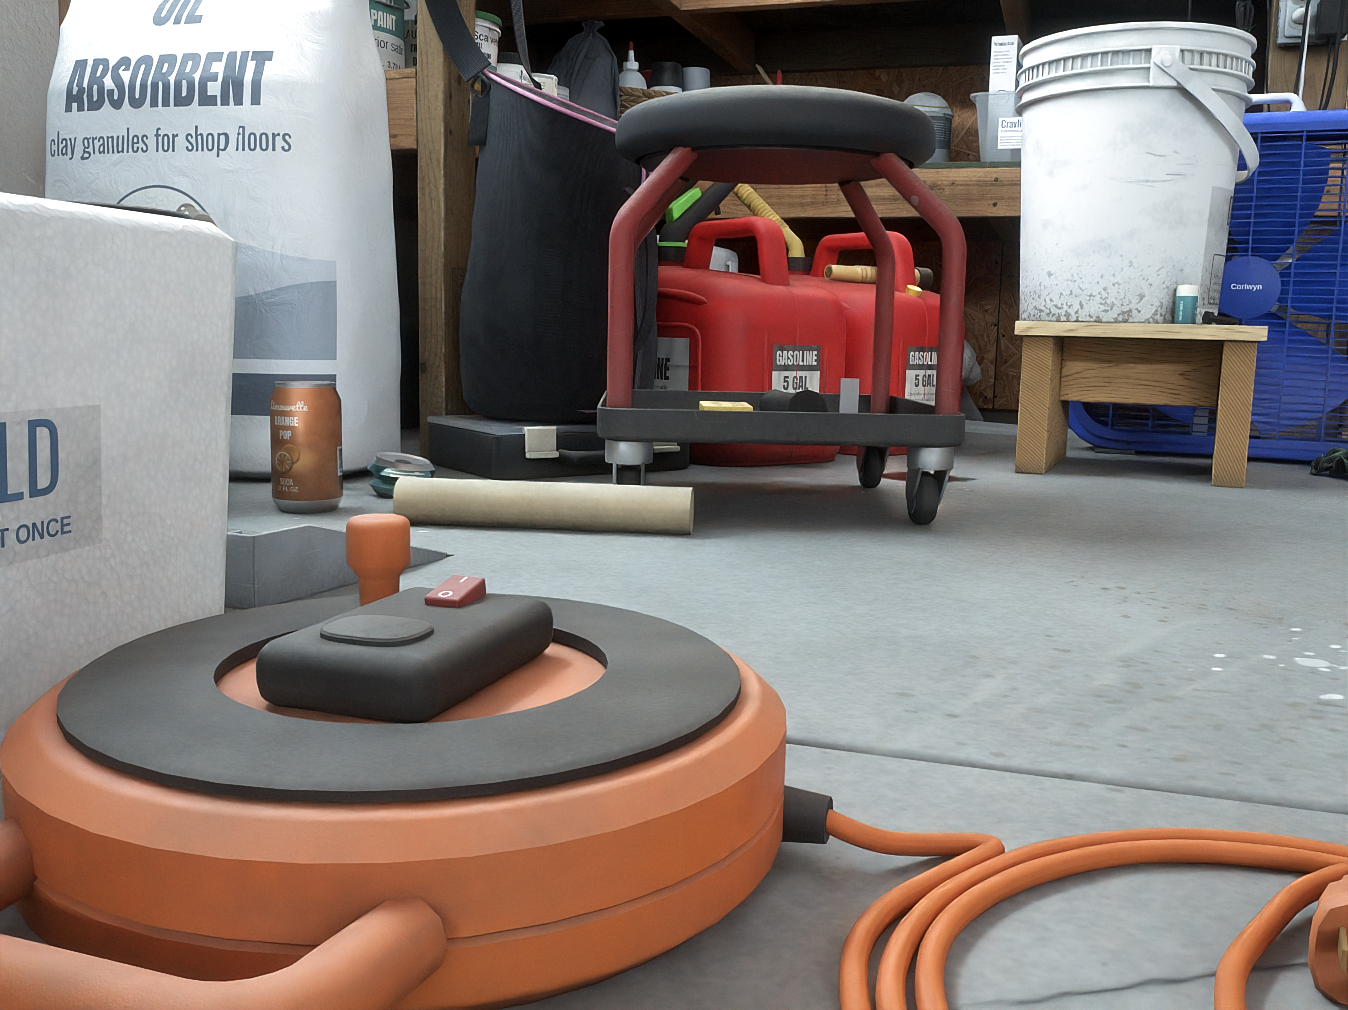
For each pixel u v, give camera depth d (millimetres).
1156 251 1504
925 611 780
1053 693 606
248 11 1290
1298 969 342
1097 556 990
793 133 1047
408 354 2020
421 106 1508
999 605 802
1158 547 1039
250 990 248
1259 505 1322
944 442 1077
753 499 1280
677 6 2318
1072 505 1289
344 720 366
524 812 304
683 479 1437
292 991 250
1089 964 343
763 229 1599
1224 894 388
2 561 458
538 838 301
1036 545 1036
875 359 1376
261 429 1305
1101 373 1627
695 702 373
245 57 1273
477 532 1039
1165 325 1475
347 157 1306
